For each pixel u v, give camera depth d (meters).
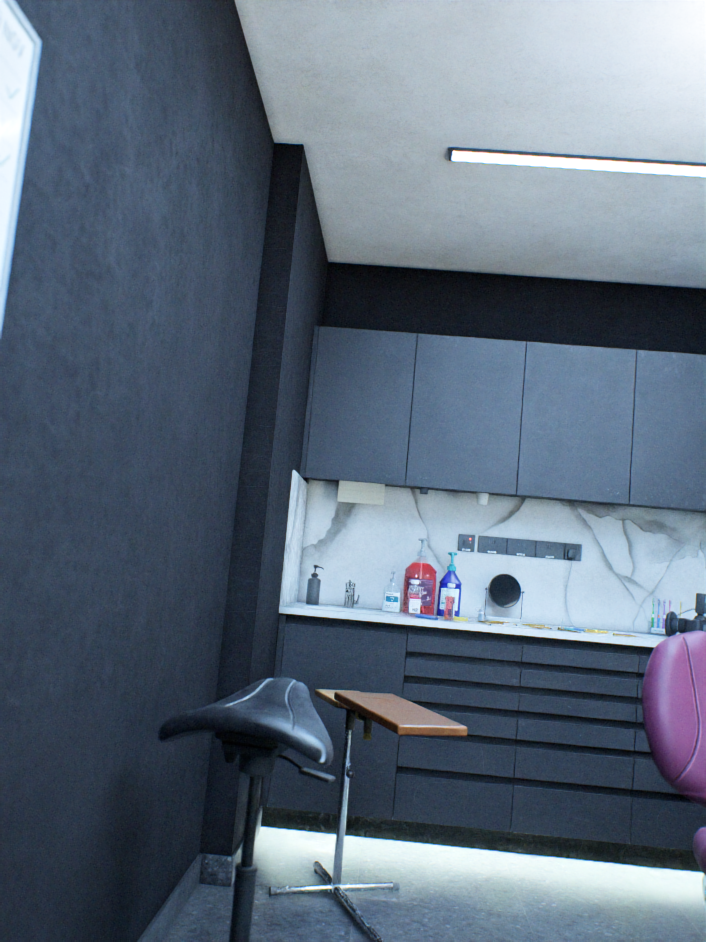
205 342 2.469
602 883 3.338
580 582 4.258
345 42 2.629
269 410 3.167
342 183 3.588
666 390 4.003
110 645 1.849
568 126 2.993
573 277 4.429
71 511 1.567
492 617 4.123
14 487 1.328
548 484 3.973
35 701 1.476
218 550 2.888
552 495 3.966
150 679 2.185
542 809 3.573
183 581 2.443
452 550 4.301
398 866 3.325
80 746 1.716
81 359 1.555
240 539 3.114
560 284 4.452
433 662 3.662
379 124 3.091
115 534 1.822
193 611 2.597
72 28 1.400
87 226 1.531
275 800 3.619
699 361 4.013
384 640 3.681
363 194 3.675
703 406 3.987
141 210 1.816
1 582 1.311
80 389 1.562
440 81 2.790
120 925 2.100
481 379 4.044
